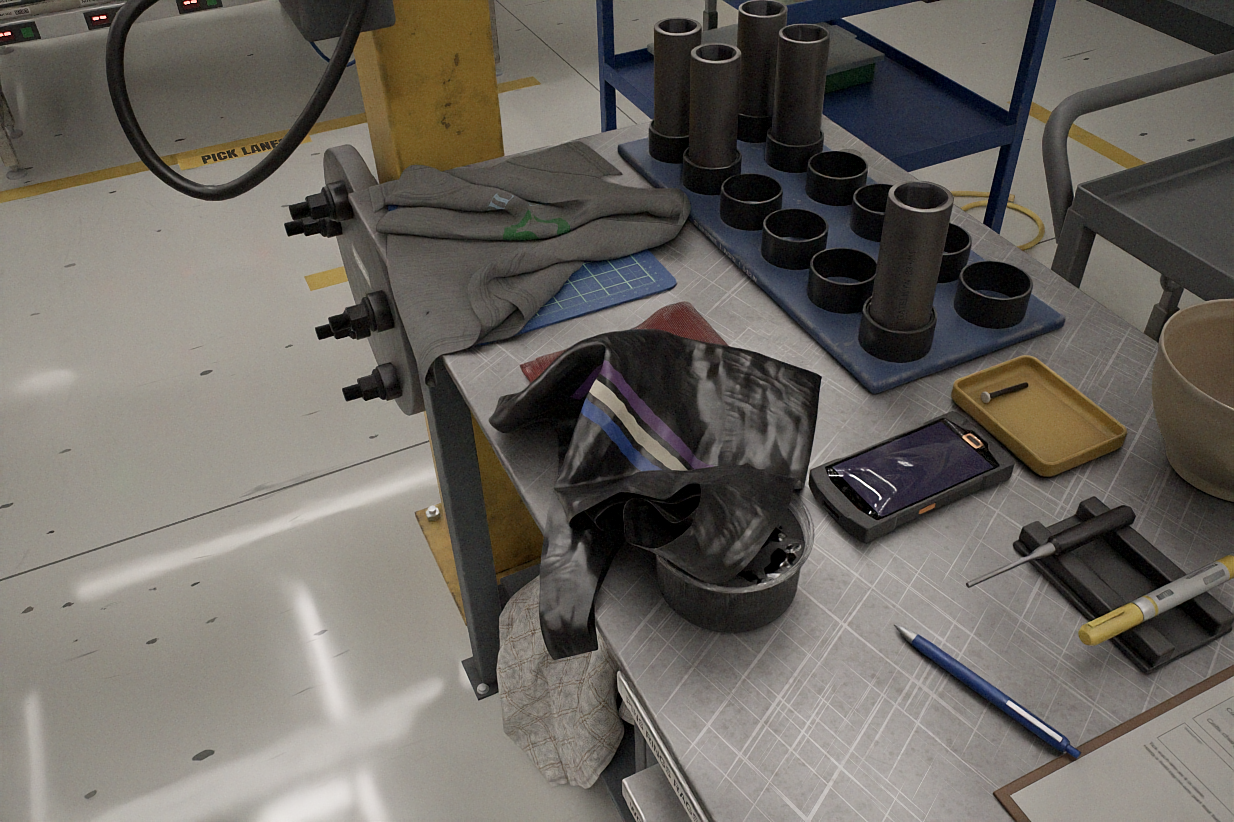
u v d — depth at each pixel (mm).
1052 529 794
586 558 784
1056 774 645
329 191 1421
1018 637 727
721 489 704
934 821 628
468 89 1349
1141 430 884
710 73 1090
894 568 777
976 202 2900
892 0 1783
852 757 661
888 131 2152
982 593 757
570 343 994
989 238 1116
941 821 628
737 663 716
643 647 728
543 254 1065
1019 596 754
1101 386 928
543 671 1552
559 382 833
